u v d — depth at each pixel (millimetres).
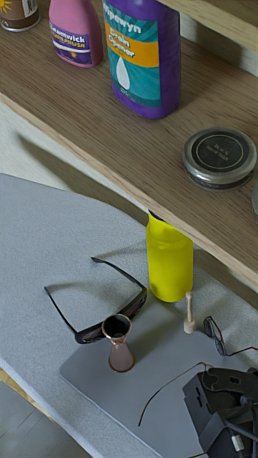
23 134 1604
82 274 1299
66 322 1190
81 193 1569
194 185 816
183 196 807
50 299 1270
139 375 1167
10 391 1277
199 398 838
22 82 941
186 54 957
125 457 1088
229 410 798
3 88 936
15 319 1249
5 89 935
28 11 990
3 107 1594
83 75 942
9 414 1250
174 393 1144
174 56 820
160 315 1233
